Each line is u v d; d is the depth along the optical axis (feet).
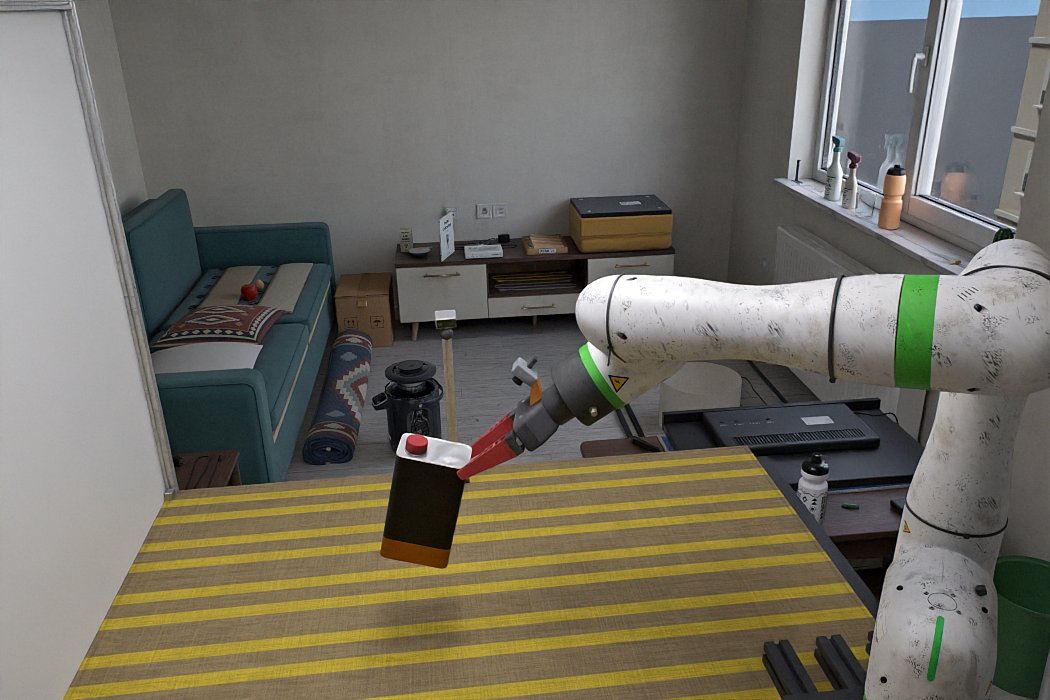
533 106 15.124
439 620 4.750
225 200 15.155
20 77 4.254
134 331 5.525
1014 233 8.937
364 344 14.386
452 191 15.543
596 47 14.860
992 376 2.785
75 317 4.696
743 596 4.891
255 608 4.876
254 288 13.051
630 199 15.518
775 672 4.271
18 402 4.014
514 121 15.187
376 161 15.186
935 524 3.678
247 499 5.945
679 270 16.635
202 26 14.043
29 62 4.362
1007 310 2.736
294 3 14.063
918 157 10.503
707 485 5.999
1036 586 7.679
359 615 4.802
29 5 4.269
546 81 14.984
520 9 14.484
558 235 15.704
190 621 4.786
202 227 14.971
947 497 3.620
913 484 3.799
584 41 14.799
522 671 4.380
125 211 13.905
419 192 15.483
